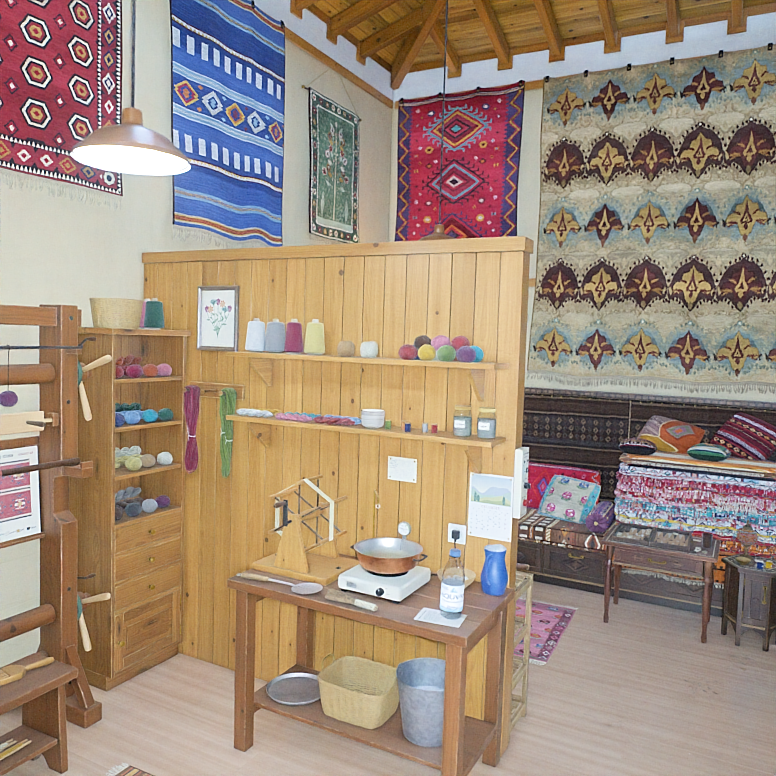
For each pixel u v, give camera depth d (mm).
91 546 3523
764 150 5033
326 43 5478
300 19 5148
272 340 3391
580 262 5701
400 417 3232
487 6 5433
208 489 3811
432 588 2974
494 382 3008
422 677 3006
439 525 3161
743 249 5127
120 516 3543
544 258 5838
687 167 5271
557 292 5805
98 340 3434
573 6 5370
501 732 3060
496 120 5983
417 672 3001
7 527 3111
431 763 2689
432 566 3186
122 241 3834
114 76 3660
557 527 5245
